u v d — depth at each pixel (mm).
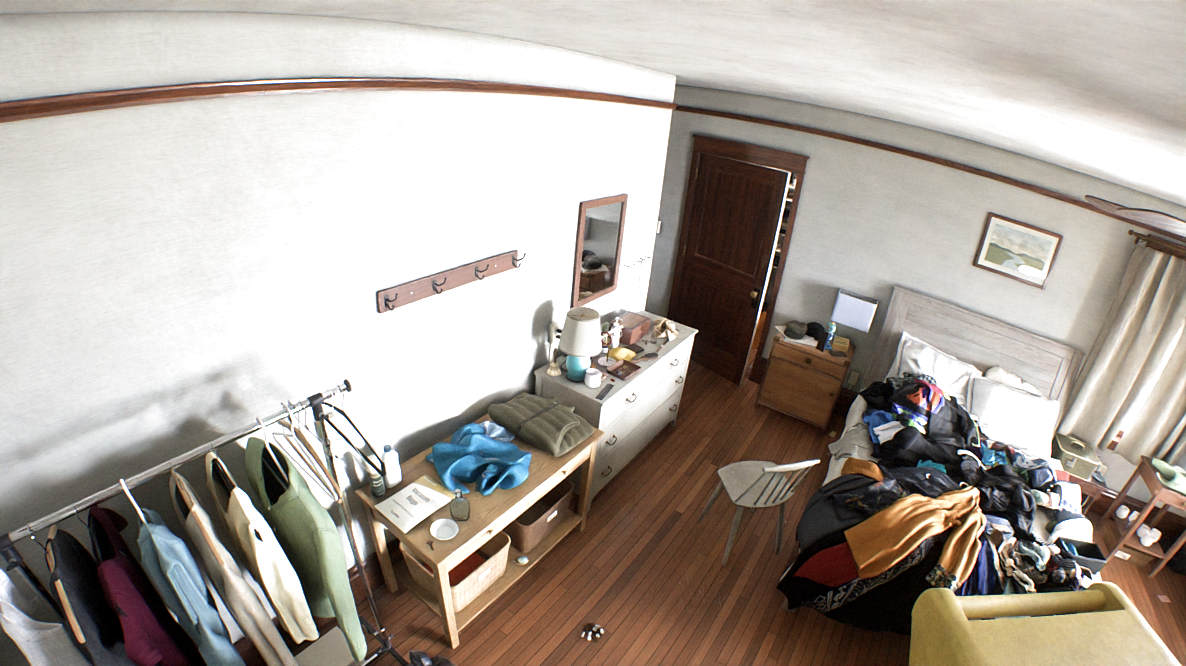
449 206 1986
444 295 2128
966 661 870
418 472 2127
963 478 2342
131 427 1135
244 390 1453
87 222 911
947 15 599
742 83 2938
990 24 566
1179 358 2247
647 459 3515
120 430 1106
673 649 2145
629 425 3079
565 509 2689
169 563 821
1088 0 360
